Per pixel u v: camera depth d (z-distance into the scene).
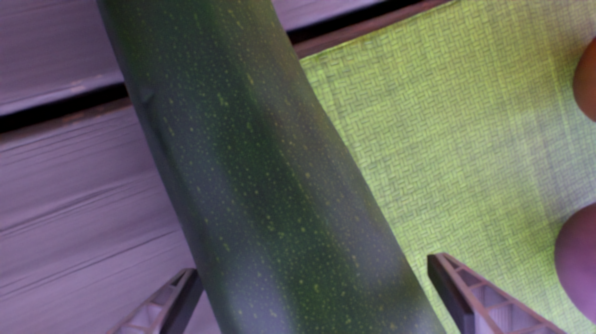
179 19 0.104
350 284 0.106
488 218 0.182
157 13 0.104
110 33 0.113
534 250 0.191
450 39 0.171
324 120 0.118
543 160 0.190
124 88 0.260
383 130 0.164
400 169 0.168
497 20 0.177
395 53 0.164
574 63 0.191
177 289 0.120
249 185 0.105
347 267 0.107
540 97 0.187
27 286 0.131
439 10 0.169
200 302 0.148
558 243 0.184
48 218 0.132
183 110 0.105
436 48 0.169
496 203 0.183
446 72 0.172
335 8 0.157
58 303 0.134
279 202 0.105
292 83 0.112
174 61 0.104
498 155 0.182
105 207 0.136
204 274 0.116
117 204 0.137
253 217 0.105
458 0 0.171
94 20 0.132
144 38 0.105
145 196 0.140
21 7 0.127
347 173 0.115
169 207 0.142
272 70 0.109
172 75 0.105
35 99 0.129
